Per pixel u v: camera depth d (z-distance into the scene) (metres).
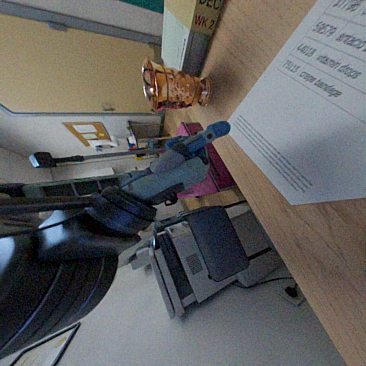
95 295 0.089
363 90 0.092
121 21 1.064
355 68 0.092
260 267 0.760
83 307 0.083
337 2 0.089
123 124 2.287
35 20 0.947
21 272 0.061
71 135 2.208
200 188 0.668
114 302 0.887
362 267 0.125
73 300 0.077
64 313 0.074
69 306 0.076
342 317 0.157
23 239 0.075
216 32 0.177
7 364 0.642
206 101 0.235
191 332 0.556
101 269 0.097
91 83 1.473
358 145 0.102
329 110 0.109
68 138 2.260
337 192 0.122
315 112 0.117
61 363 0.575
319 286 0.170
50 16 0.939
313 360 0.383
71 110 1.741
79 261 0.086
